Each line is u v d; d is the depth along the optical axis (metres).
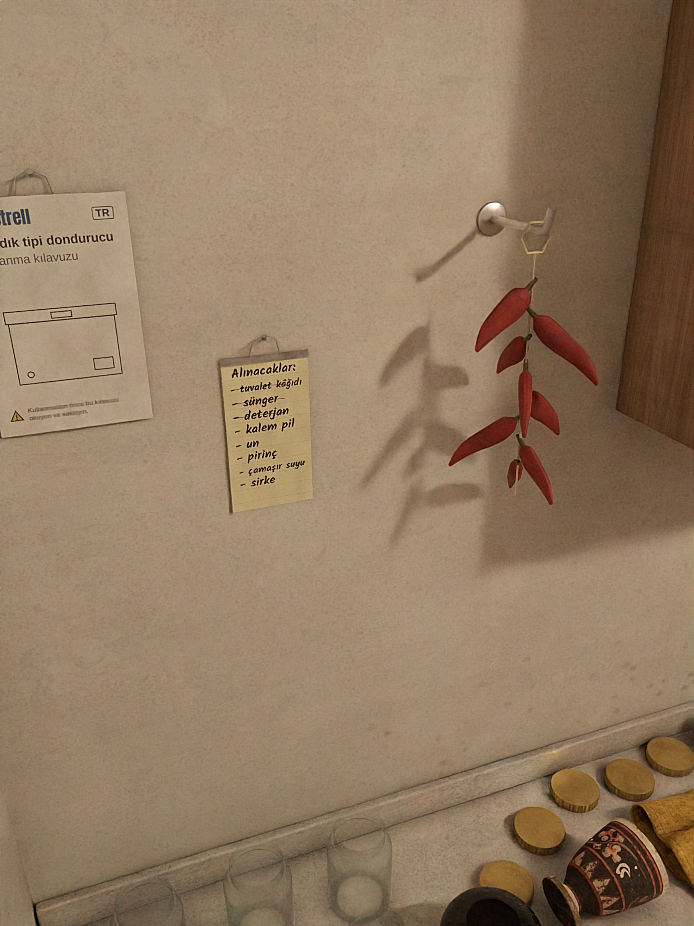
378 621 0.969
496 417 0.910
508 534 0.987
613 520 1.042
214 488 0.820
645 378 0.904
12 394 0.706
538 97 0.776
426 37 0.716
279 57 0.680
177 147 0.680
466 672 1.058
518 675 1.096
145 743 0.919
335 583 0.923
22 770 0.875
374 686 1.010
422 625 0.997
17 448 0.734
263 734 0.977
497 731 1.128
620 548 1.067
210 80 0.668
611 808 1.128
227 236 0.724
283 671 0.948
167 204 0.695
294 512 0.866
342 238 0.763
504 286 0.846
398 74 0.720
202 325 0.749
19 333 0.688
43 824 0.914
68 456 0.753
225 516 0.838
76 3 0.614
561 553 1.032
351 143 0.730
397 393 0.852
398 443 0.877
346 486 0.876
